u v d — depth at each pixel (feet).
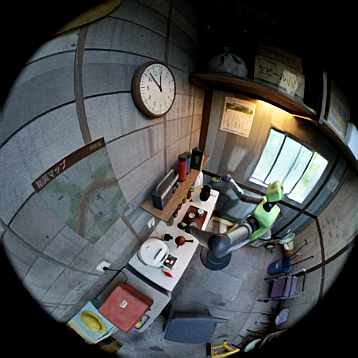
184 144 3.228
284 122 2.205
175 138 2.608
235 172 4.330
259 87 1.442
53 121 0.437
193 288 3.260
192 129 3.381
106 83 0.731
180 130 2.684
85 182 0.969
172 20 0.536
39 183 0.432
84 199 0.995
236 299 2.412
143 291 1.639
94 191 1.117
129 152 1.507
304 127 1.728
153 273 2.181
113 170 1.320
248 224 1.782
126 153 1.461
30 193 0.335
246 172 4.045
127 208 1.825
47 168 0.512
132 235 2.261
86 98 0.659
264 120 2.635
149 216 2.765
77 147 0.782
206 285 3.341
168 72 1.264
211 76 1.763
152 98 1.296
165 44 0.933
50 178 0.551
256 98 2.368
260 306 1.526
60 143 0.589
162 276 2.135
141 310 0.916
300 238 3.018
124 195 1.696
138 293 1.426
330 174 1.336
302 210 2.933
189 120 2.939
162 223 3.511
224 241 1.146
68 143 0.672
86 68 0.431
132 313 0.806
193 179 2.873
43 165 0.463
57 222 0.654
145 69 0.923
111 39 0.359
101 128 0.965
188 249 2.827
